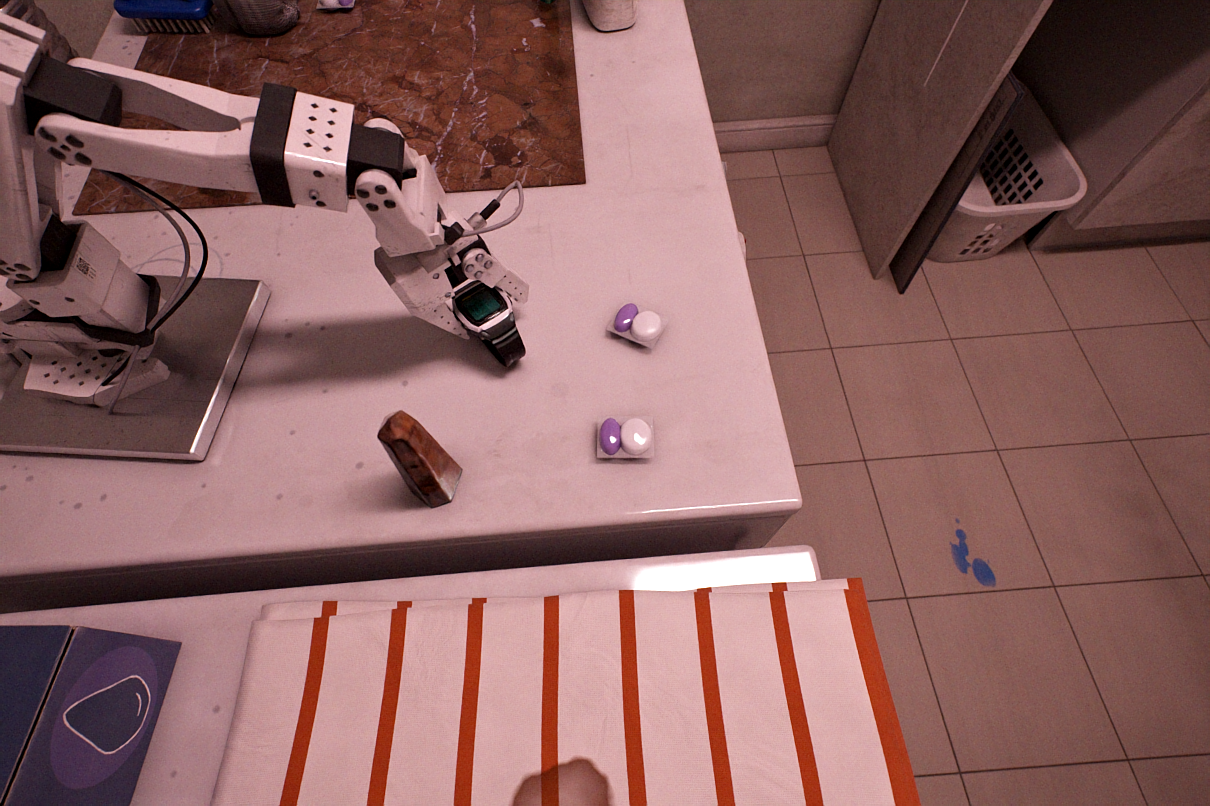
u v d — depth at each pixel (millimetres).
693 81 637
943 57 1352
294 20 676
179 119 316
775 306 1704
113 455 443
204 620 394
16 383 458
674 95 627
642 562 407
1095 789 1172
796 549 410
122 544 417
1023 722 1224
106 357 450
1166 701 1239
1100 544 1385
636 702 365
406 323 500
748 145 1969
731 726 359
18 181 296
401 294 391
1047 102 1675
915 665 1274
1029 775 1183
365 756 355
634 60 655
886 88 1598
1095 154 1535
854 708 362
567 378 473
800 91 1826
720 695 366
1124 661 1274
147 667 359
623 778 348
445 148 591
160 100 309
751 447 444
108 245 396
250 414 462
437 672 374
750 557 407
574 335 492
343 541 417
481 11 694
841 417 1541
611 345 487
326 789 348
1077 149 1588
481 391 469
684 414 457
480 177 572
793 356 1628
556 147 589
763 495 427
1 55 264
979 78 1240
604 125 608
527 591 399
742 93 1816
